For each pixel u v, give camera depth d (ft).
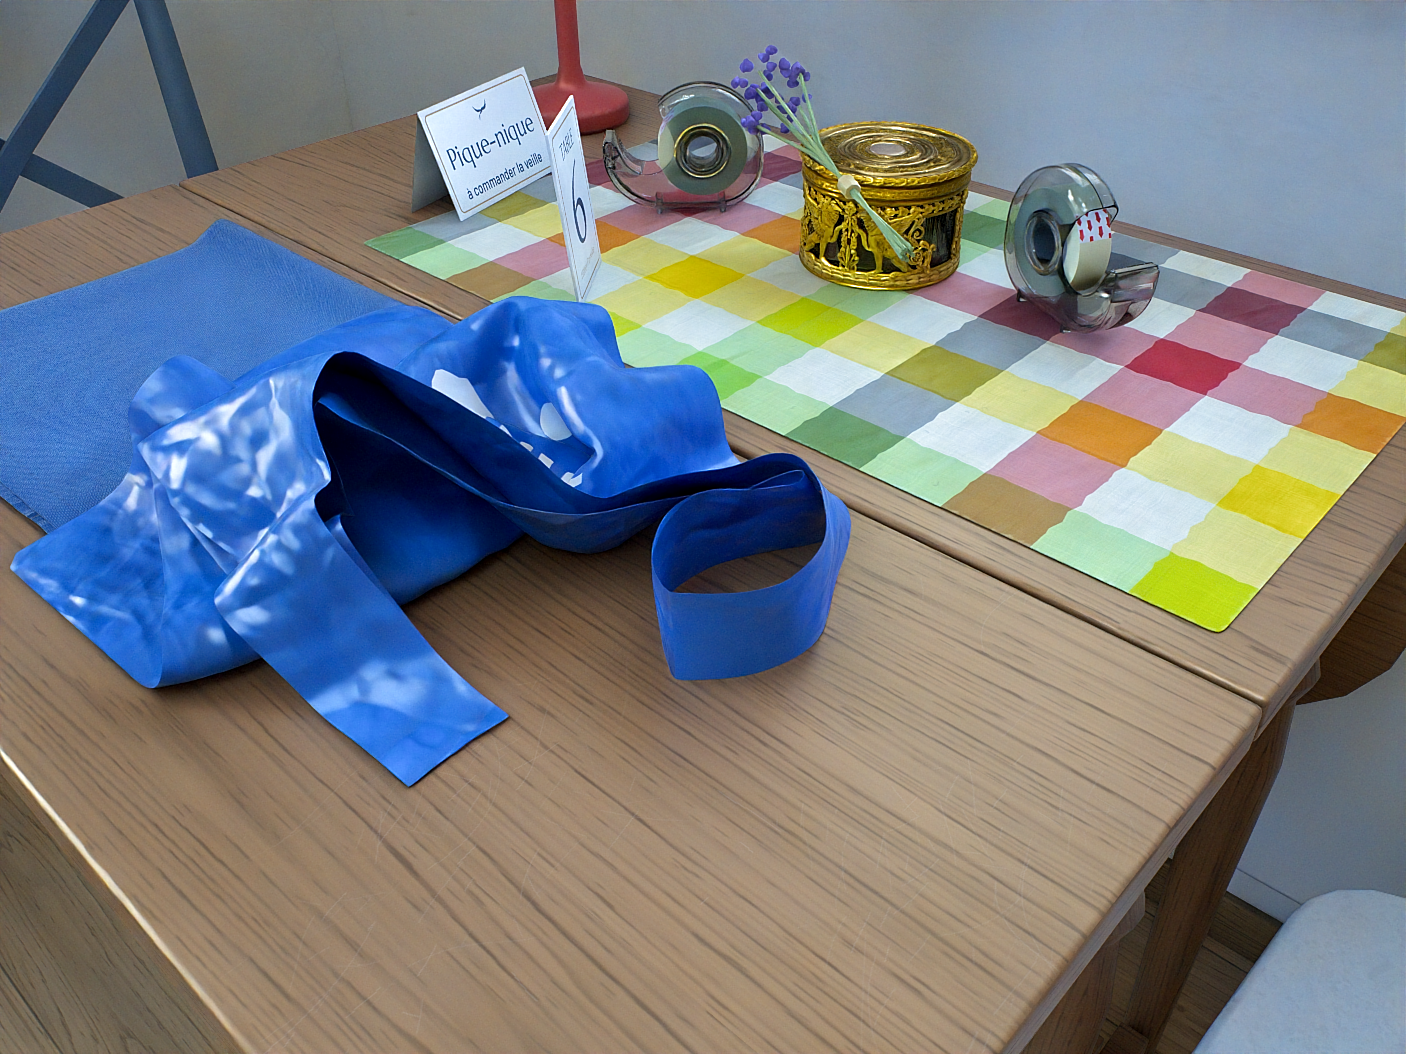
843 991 1.058
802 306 2.142
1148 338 2.031
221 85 4.814
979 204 2.525
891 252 2.135
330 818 1.222
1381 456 1.735
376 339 1.914
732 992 1.058
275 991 1.065
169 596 1.420
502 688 1.370
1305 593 1.487
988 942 1.095
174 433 1.478
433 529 1.517
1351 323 2.068
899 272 2.164
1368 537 1.579
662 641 1.402
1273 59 2.644
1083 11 2.883
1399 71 2.491
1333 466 1.710
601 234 2.411
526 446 1.634
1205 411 1.835
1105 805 1.221
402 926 1.118
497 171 2.557
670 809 1.225
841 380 1.925
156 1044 3.630
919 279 2.182
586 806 1.230
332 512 1.441
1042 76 3.026
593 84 2.984
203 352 2.005
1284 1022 2.037
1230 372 1.934
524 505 1.518
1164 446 1.757
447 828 1.209
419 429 1.562
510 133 2.591
